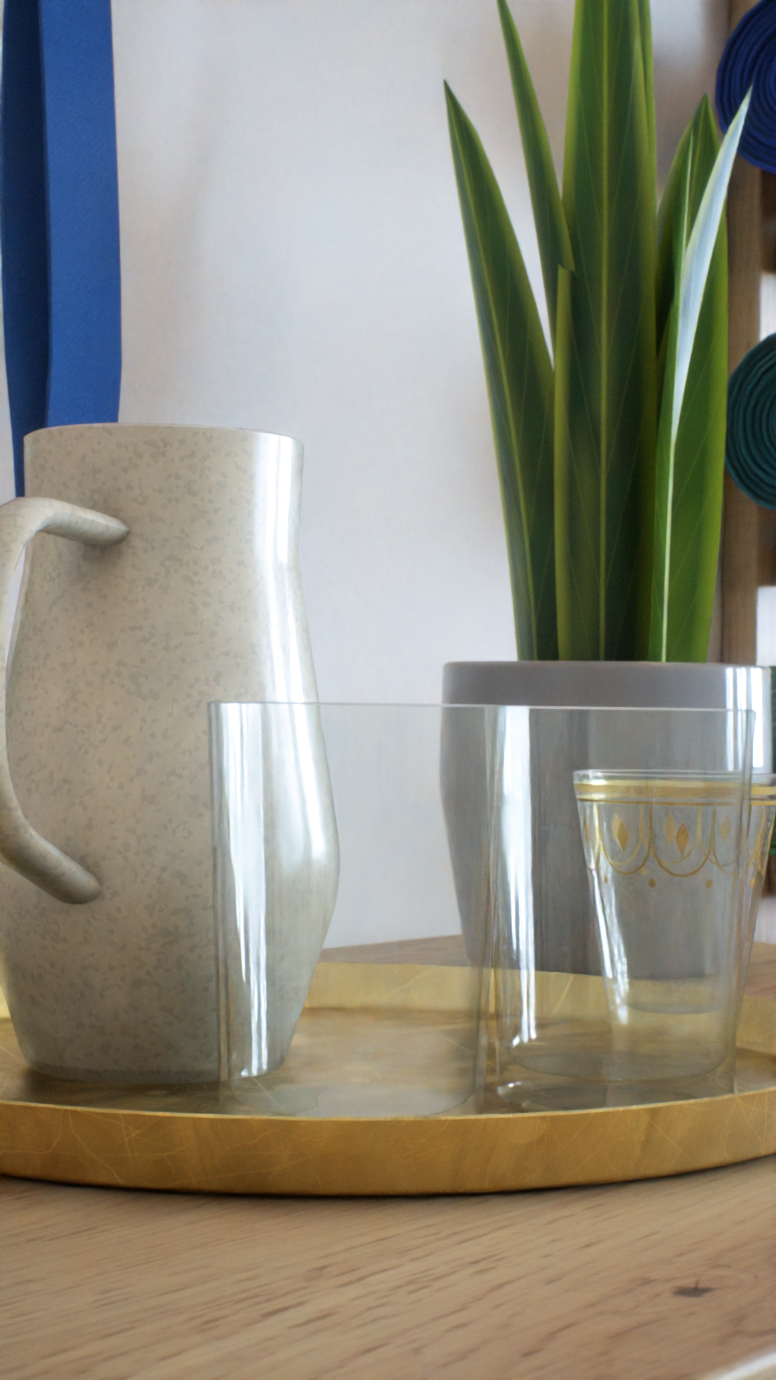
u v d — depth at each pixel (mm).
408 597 1161
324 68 1110
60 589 661
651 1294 445
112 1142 527
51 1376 385
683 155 997
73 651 655
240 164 1064
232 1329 415
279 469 675
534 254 1245
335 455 1117
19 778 658
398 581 1155
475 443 1204
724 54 1288
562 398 1004
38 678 661
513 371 1027
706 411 1044
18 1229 493
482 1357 400
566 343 1001
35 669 662
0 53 951
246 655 659
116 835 641
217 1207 517
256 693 659
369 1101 535
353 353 1127
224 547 660
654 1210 520
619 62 979
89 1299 435
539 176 1000
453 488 1190
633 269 990
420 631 1169
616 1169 542
